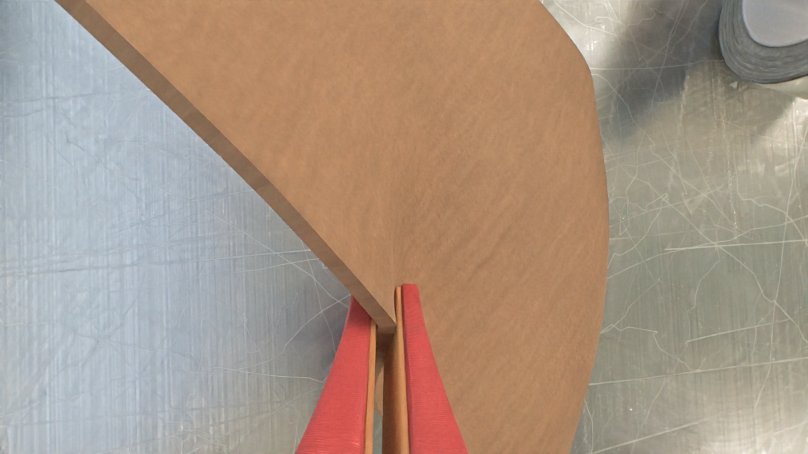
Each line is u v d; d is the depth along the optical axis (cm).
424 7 13.6
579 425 20.0
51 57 18.9
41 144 18.8
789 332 20.9
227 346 19.0
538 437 13.9
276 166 7.2
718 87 21.0
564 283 14.7
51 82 18.9
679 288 20.6
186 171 19.2
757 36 18.3
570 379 15.0
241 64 7.5
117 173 18.9
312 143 8.2
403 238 11.7
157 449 18.7
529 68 15.8
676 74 20.9
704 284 20.6
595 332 16.2
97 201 18.8
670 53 20.9
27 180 18.7
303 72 8.8
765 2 19.7
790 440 20.7
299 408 19.1
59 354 18.5
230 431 18.9
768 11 19.6
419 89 12.4
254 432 19.0
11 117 18.7
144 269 18.9
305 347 19.2
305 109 8.4
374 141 10.3
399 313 9.4
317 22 10.0
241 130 7.0
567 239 15.0
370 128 10.3
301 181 7.6
